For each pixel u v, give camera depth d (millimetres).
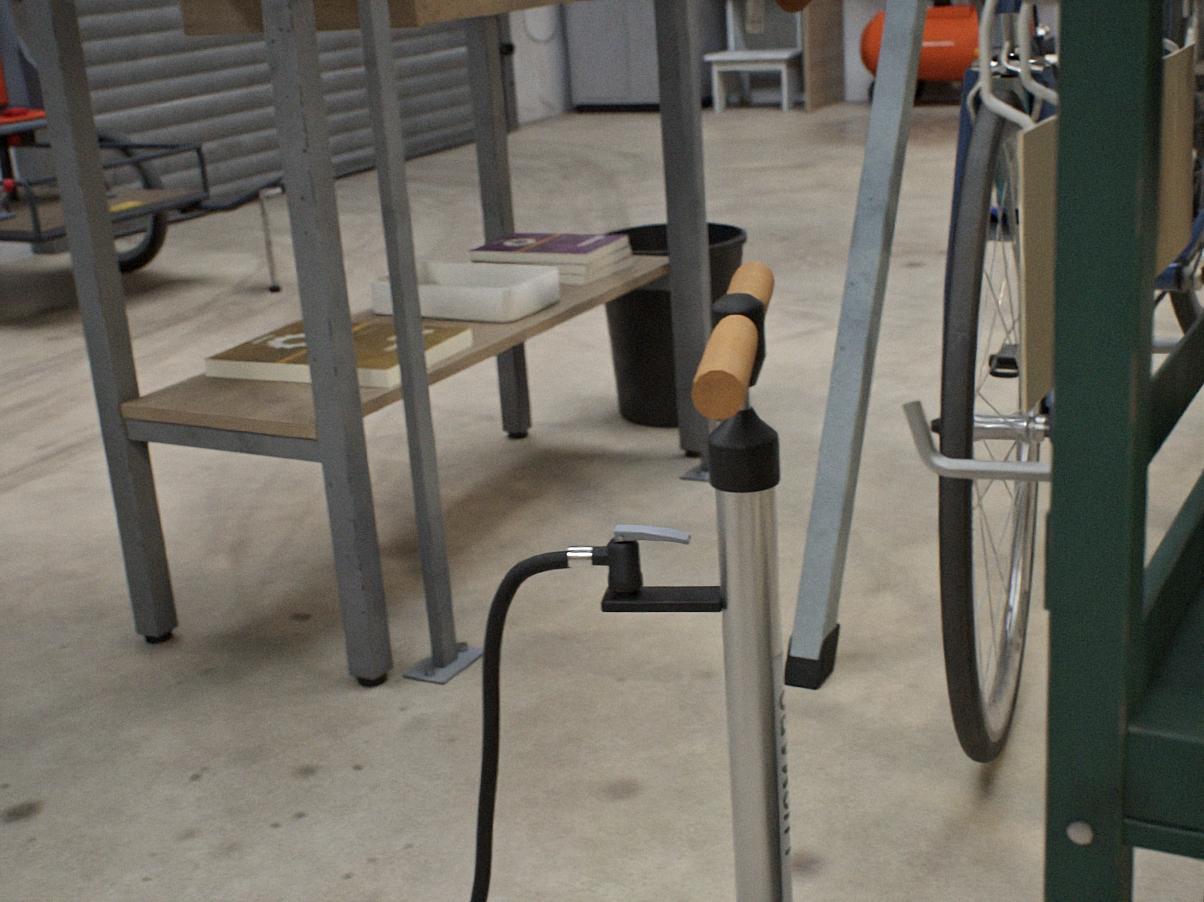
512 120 7131
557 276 2379
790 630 2043
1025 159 618
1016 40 1619
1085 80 545
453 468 2748
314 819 1686
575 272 2498
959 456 1353
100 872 1617
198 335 3816
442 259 4488
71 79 1913
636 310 2811
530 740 1816
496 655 994
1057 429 587
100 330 2001
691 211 2497
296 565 2372
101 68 5101
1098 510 589
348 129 6177
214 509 2633
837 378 1934
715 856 1568
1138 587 608
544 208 5167
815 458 2667
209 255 4790
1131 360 567
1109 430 578
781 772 988
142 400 2036
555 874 1558
